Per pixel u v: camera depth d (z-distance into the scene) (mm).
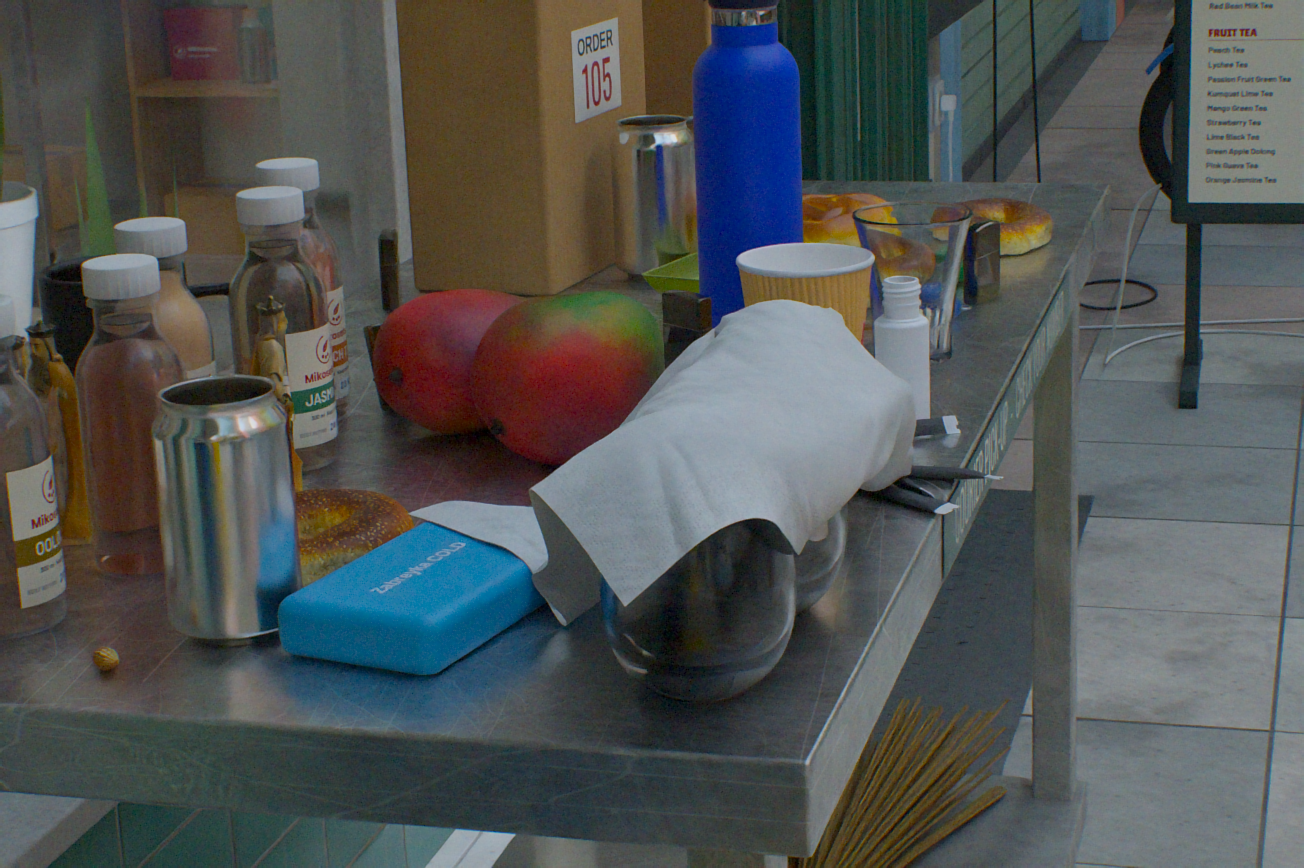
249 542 1195
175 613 1214
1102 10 9068
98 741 1146
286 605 1190
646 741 1084
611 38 1982
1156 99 5858
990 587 3540
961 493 1441
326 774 1119
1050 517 2312
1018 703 3137
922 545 1324
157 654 1210
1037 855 2273
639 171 1927
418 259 1951
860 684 1160
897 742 2368
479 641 1193
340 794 1120
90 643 1228
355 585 1204
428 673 1162
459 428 1536
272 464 1195
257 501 1193
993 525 3804
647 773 1077
